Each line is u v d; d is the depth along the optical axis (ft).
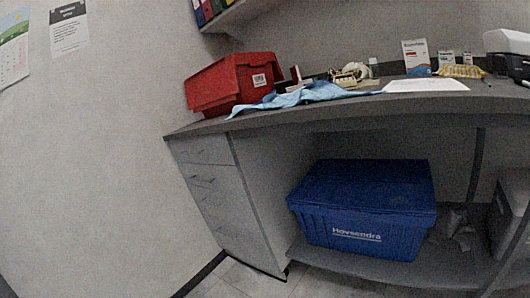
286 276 3.233
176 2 2.903
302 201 2.550
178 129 3.190
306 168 3.511
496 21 0.958
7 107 0.883
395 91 1.147
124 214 2.492
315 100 1.432
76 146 1.913
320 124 1.478
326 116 1.265
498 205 1.391
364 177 2.598
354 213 2.100
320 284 2.867
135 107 2.630
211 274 3.661
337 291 2.632
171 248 3.102
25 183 1.219
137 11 2.346
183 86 3.294
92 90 2.038
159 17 2.705
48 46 1.274
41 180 1.450
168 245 3.062
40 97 1.362
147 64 2.703
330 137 3.788
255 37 3.692
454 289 1.328
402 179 2.240
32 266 1.065
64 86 1.661
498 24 0.956
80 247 1.840
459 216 1.927
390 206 1.919
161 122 3.009
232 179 2.388
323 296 2.630
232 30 3.537
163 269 2.927
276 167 2.807
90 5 1.632
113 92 2.313
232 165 2.287
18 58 0.858
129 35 2.349
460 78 1.203
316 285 2.873
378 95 1.145
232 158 2.196
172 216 3.167
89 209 2.046
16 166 1.095
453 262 1.626
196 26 3.358
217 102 2.689
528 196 0.814
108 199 2.302
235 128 1.847
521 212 0.833
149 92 2.796
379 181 2.401
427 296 1.838
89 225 2.017
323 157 4.090
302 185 2.951
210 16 2.944
